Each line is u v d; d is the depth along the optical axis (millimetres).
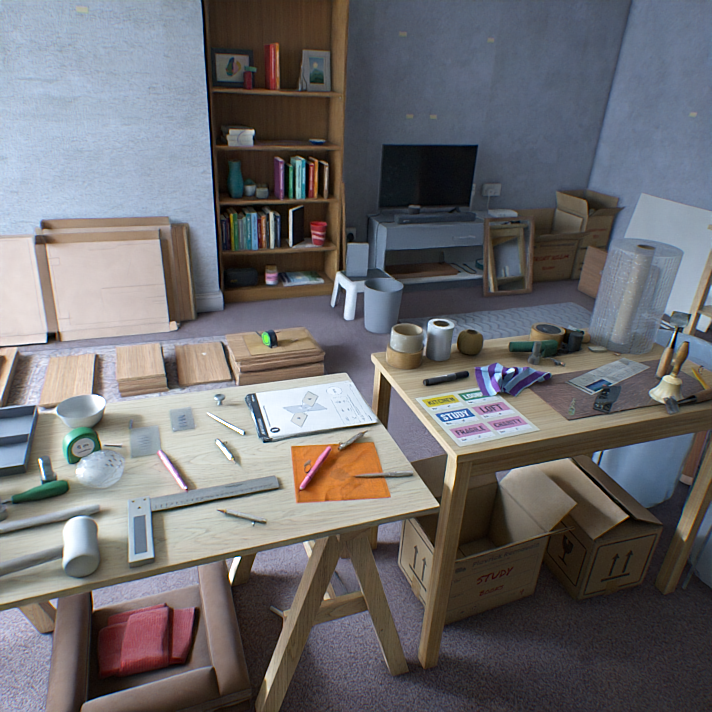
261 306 3795
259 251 3734
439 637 1530
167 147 3195
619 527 1745
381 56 3735
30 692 1471
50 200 3119
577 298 4226
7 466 1215
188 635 1586
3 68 2808
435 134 4090
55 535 1088
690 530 1722
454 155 3993
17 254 3059
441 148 3938
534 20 3972
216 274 3604
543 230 4707
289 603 1739
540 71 4149
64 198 3137
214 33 3347
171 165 3242
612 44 4247
